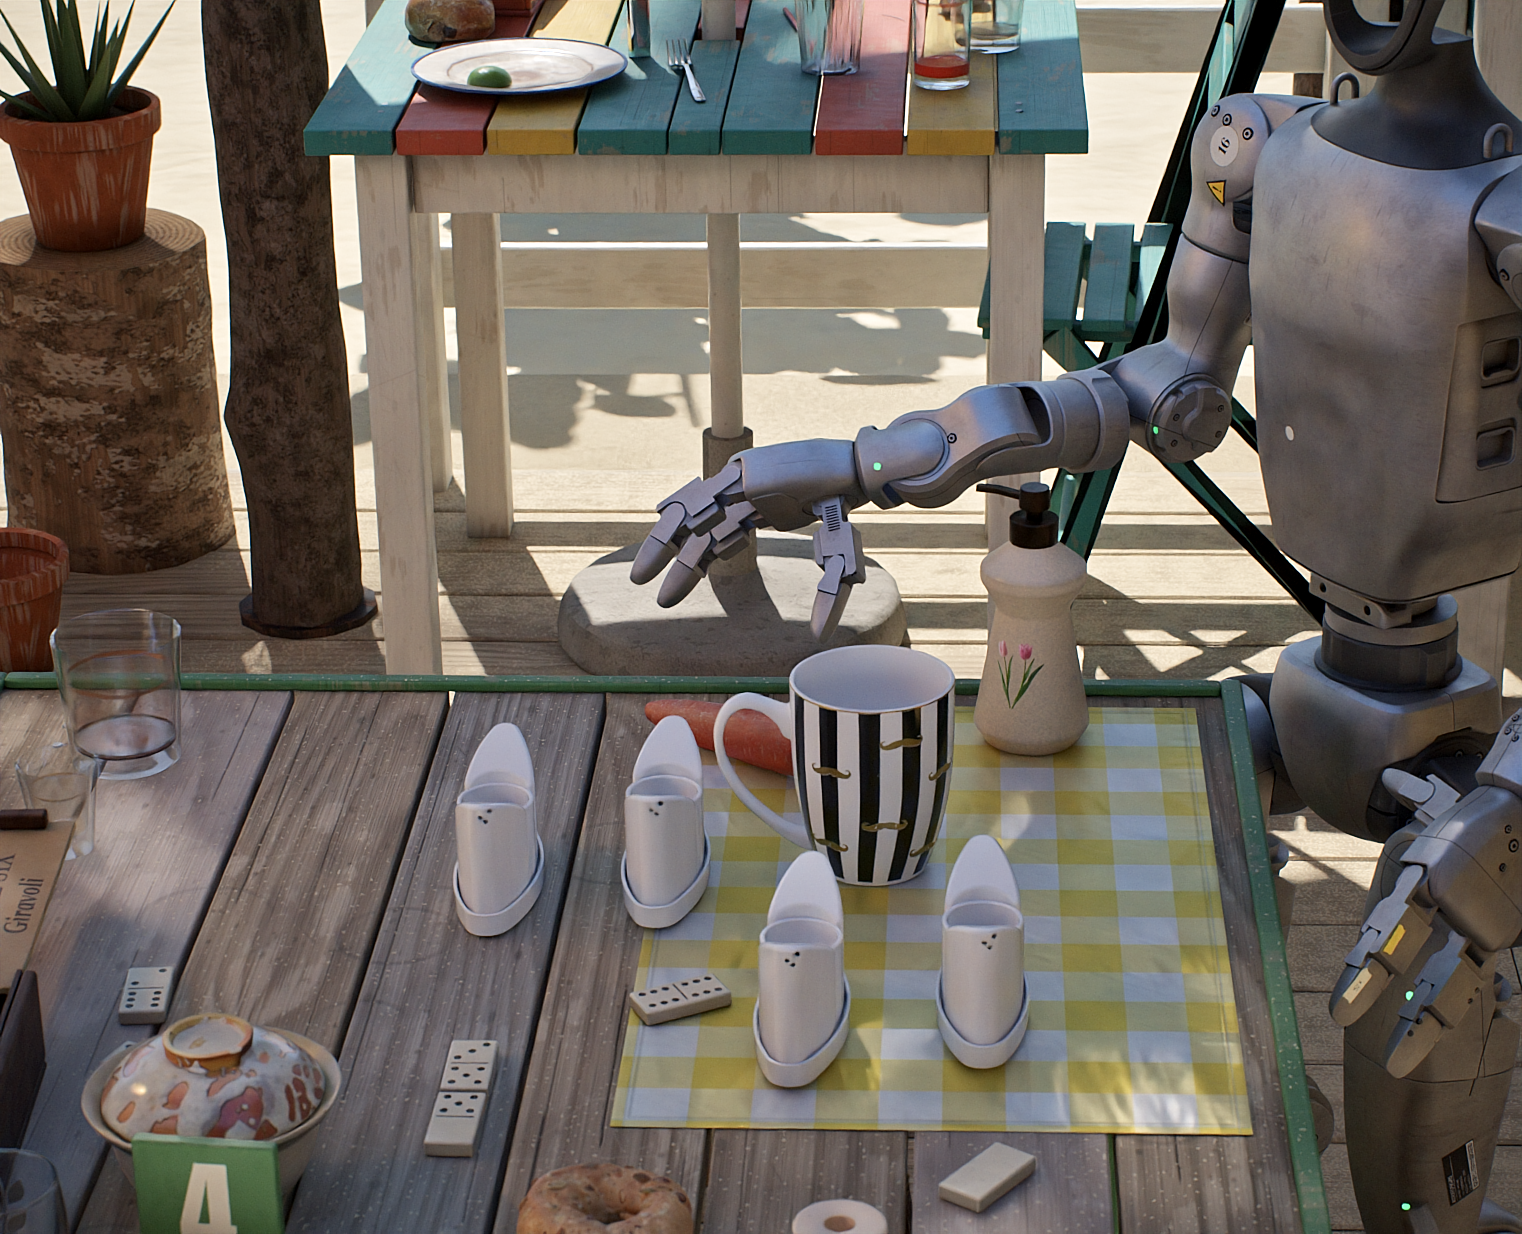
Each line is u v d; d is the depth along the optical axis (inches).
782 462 92.97
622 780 90.88
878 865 84.79
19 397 177.85
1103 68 181.71
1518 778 84.88
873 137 145.77
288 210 163.98
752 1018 79.67
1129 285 174.31
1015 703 91.04
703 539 95.46
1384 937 83.45
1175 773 90.70
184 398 178.73
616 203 149.80
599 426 198.94
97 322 174.75
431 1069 77.92
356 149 146.99
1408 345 86.67
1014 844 87.23
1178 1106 76.00
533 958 82.42
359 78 154.11
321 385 167.95
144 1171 68.10
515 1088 77.21
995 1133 75.18
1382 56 85.99
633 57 156.51
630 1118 75.87
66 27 172.39
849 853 84.67
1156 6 180.71
